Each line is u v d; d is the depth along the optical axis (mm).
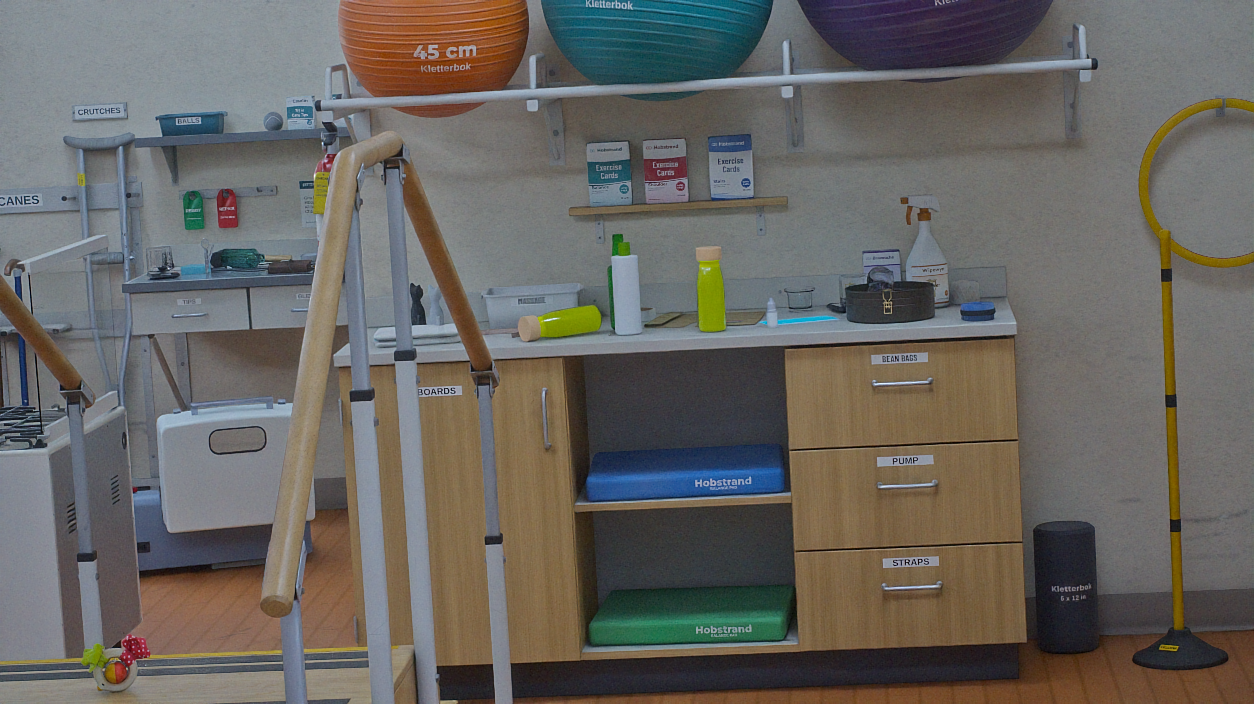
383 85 7454
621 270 7510
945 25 7216
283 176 10337
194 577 9418
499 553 6413
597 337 7530
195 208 10335
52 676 5368
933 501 7444
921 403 7417
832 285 7898
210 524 9336
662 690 7634
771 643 7557
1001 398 7401
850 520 7465
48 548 7620
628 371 7959
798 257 7916
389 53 7383
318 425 4391
